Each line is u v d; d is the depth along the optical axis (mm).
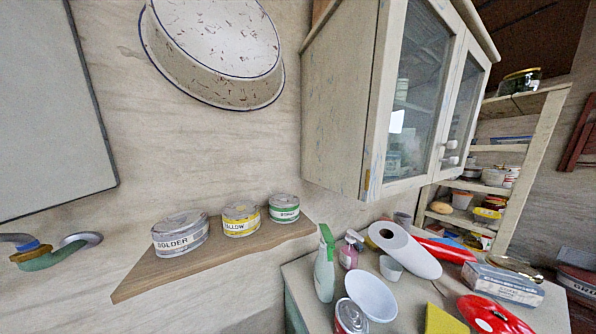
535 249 1101
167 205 289
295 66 363
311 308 334
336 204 546
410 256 356
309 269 443
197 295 353
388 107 203
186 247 213
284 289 497
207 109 291
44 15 161
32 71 146
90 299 259
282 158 395
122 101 233
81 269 247
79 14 198
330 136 288
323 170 321
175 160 281
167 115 263
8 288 213
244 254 224
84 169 187
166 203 287
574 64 919
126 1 216
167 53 209
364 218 664
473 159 1019
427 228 963
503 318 278
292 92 373
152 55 235
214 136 306
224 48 217
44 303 233
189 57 201
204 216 250
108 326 280
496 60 390
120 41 220
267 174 383
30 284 223
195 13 194
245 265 403
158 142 264
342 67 242
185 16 190
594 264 920
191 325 360
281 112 369
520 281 332
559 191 999
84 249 239
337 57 251
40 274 226
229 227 248
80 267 246
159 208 283
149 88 245
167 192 285
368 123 208
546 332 287
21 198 129
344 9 227
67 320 250
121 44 221
